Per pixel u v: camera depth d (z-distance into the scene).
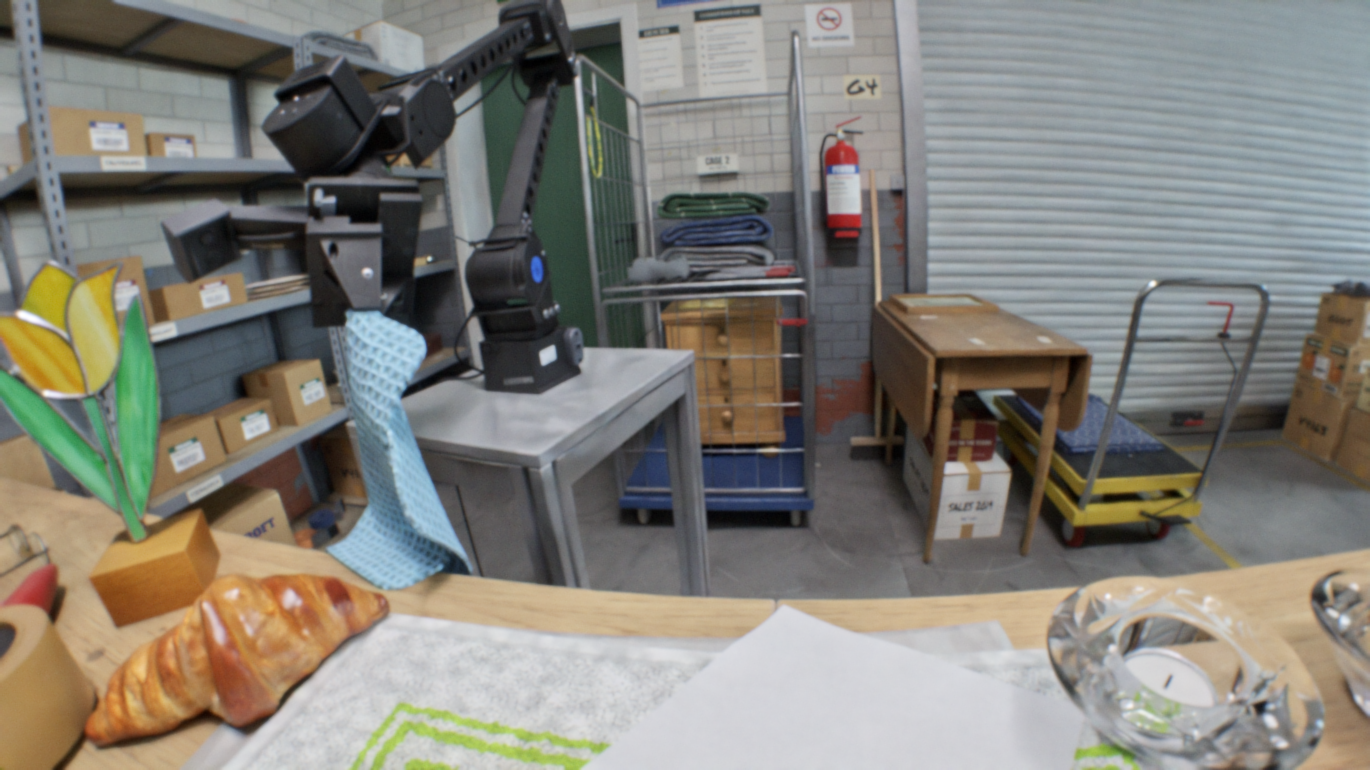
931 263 2.223
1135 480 1.380
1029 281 2.157
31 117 0.712
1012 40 1.854
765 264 1.981
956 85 1.969
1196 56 1.689
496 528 2.020
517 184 0.644
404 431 0.290
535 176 0.684
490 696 0.204
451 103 0.415
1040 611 0.228
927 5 1.882
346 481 2.072
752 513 2.034
